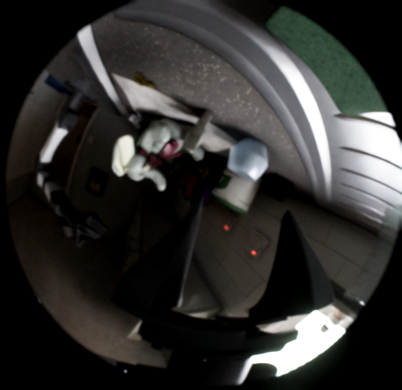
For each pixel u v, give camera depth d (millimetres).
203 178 573
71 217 225
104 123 992
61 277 345
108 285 750
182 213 1006
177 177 1555
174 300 64
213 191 395
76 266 623
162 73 109
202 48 58
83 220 239
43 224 524
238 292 345
